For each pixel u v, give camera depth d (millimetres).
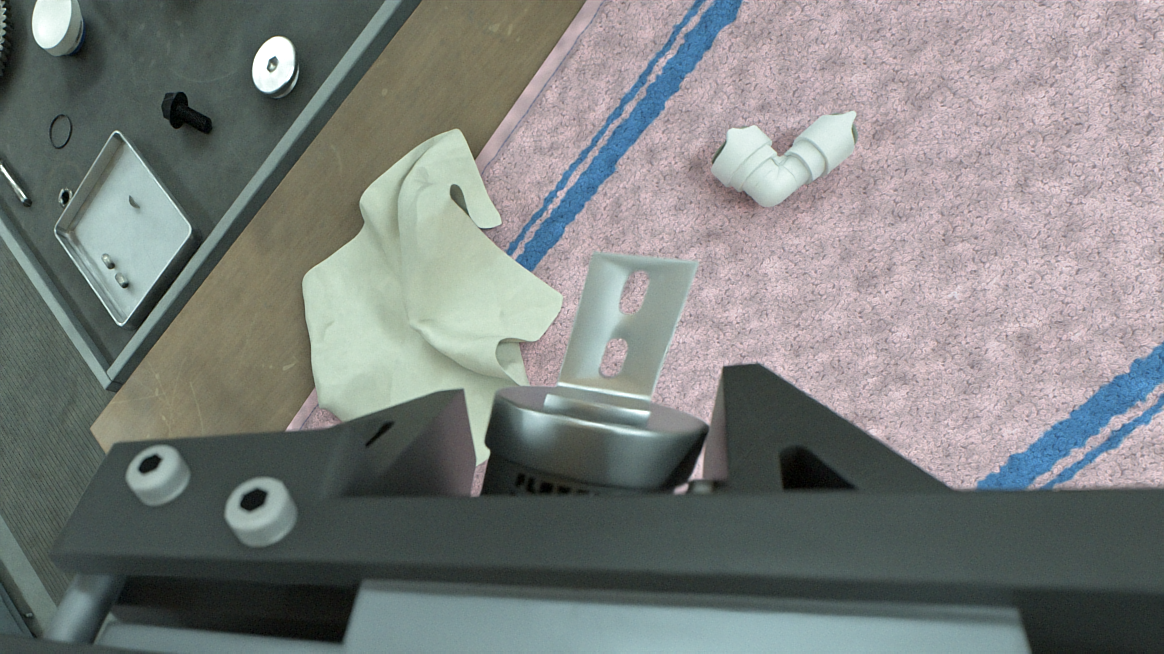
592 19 358
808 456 72
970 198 299
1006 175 293
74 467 1800
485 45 388
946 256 305
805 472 73
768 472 71
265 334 481
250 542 55
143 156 553
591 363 85
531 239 386
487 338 357
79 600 67
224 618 68
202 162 532
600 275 81
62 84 589
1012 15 286
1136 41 271
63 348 1764
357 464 60
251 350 488
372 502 54
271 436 63
